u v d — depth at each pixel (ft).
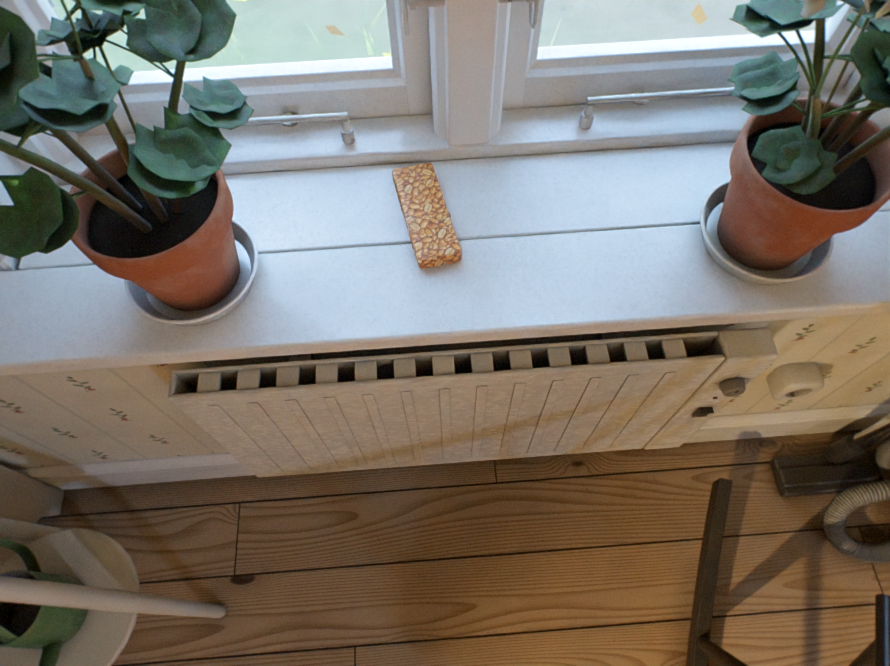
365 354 2.876
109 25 1.250
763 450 4.428
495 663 3.847
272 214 2.063
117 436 3.614
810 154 1.393
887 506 4.244
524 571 4.083
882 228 2.007
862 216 1.572
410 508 4.278
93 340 1.859
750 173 1.621
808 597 3.992
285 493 4.332
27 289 1.943
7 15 1.024
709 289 1.912
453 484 4.346
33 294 1.934
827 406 4.095
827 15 1.159
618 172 2.125
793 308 1.881
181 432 3.633
